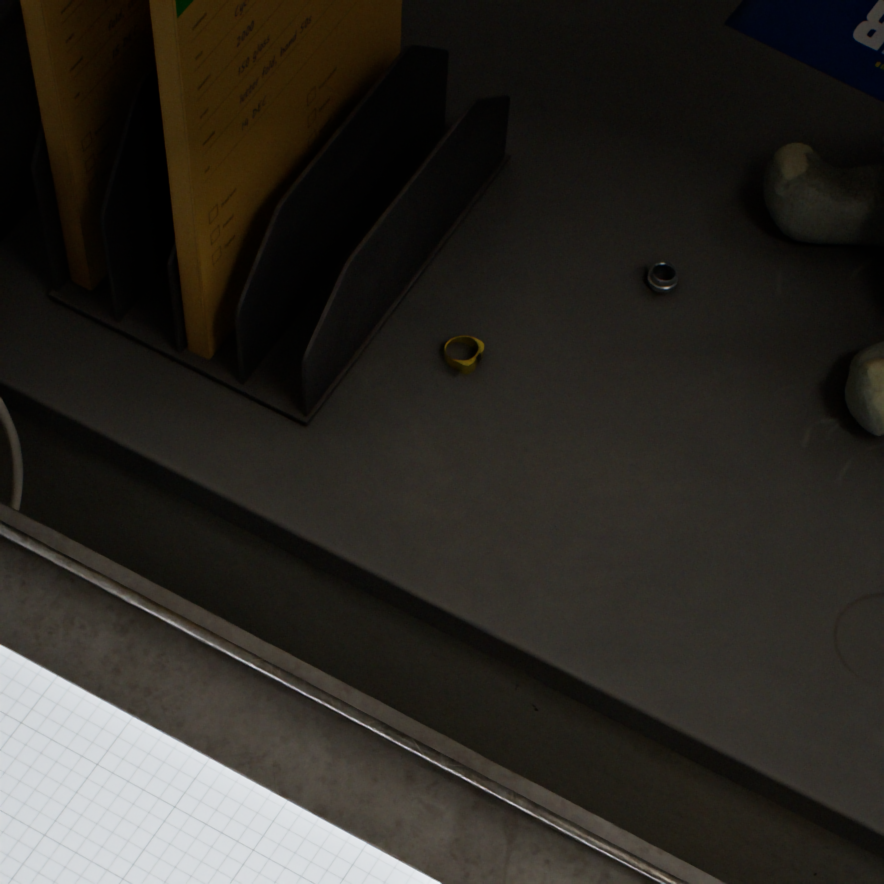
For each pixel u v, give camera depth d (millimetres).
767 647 1199
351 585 1254
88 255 1256
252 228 1225
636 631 1200
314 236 1242
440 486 1238
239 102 1127
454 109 1368
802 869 1249
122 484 1303
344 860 1086
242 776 1105
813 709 1182
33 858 1080
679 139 1365
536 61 1390
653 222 1333
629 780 1272
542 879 1085
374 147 1259
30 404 1262
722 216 1338
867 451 1262
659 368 1283
